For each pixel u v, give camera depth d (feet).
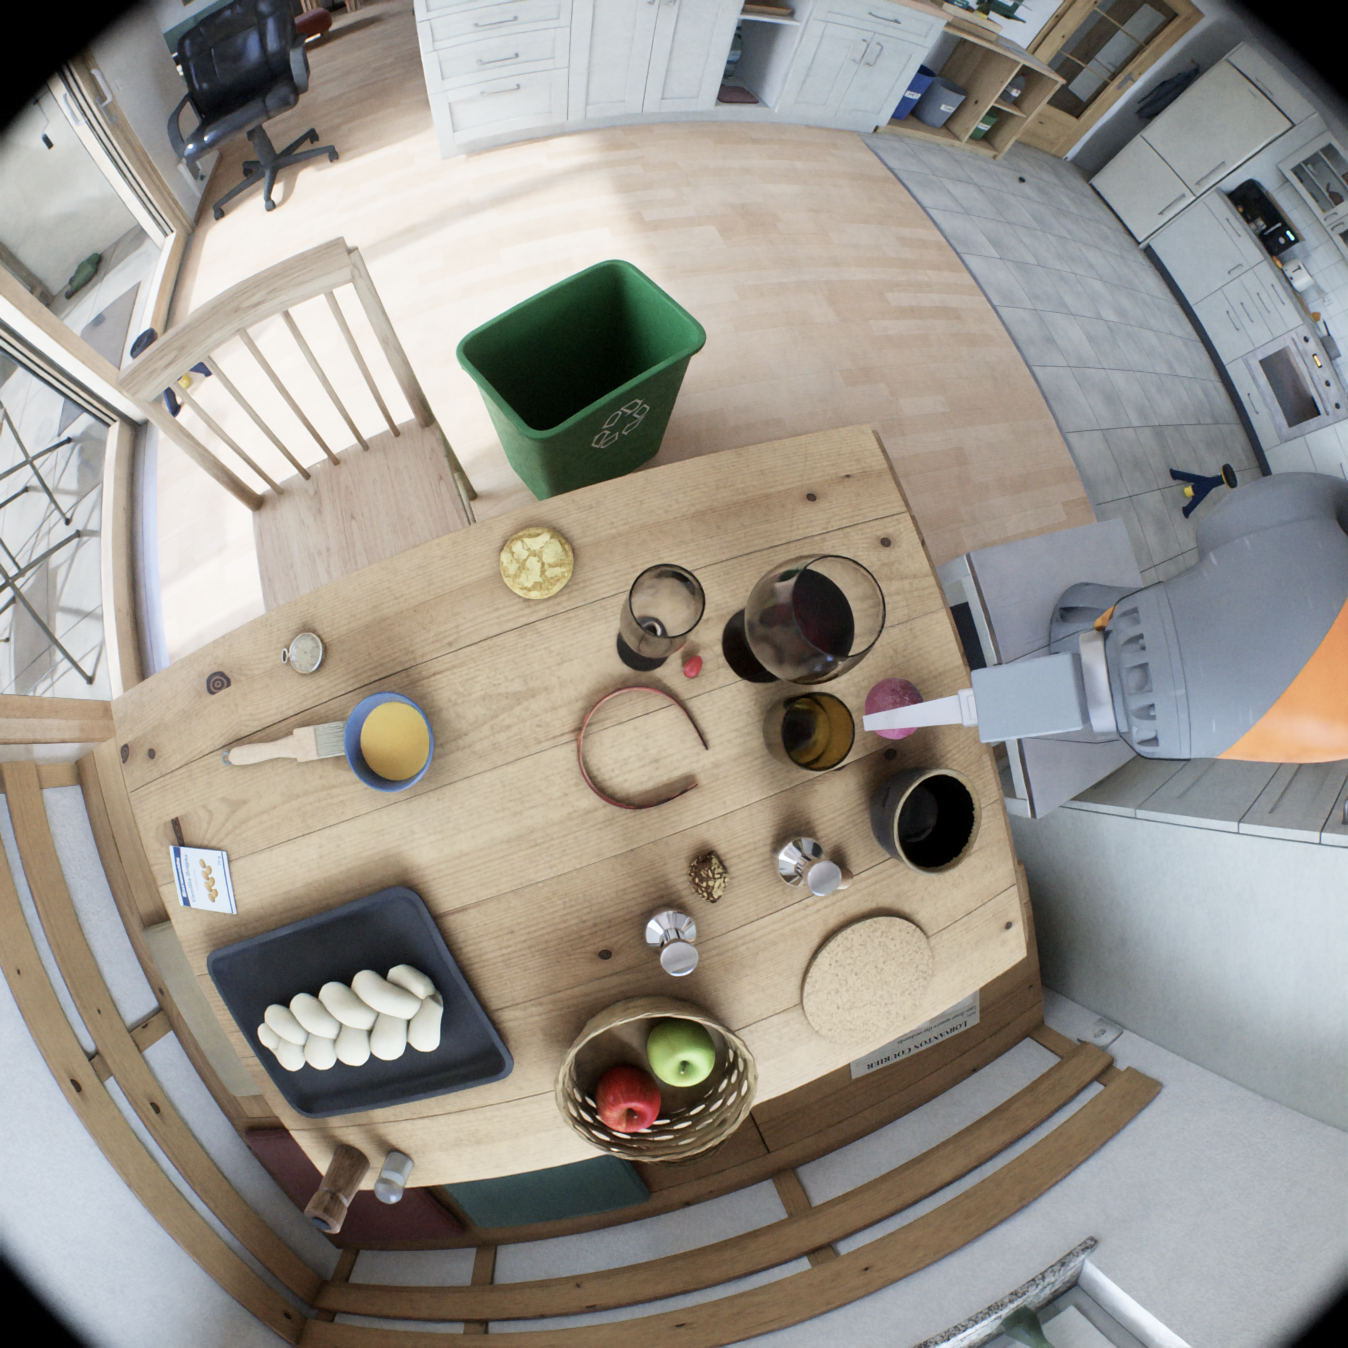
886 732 1.236
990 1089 2.902
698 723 1.924
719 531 1.968
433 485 2.735
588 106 3.999
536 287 4.363
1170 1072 2.057
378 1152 1.616
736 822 1.930
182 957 2.226
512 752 1.821
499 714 1.820
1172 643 0.684
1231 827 1.802
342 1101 1.589
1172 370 6.032
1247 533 0.560
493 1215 2.430
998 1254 1.543
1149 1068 2.214
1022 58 3.007
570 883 1.830
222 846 1.609
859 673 2.027
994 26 2.539
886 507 2.083
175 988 2.186
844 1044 1.959
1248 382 5.759
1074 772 2.506
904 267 5.065
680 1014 1.626
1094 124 4.863
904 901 2.021
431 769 1.774
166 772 1.573
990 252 5.381
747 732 1.950
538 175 4.416
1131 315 5.941
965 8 2.366
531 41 2.706
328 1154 1.566
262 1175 2.177
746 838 1.933
